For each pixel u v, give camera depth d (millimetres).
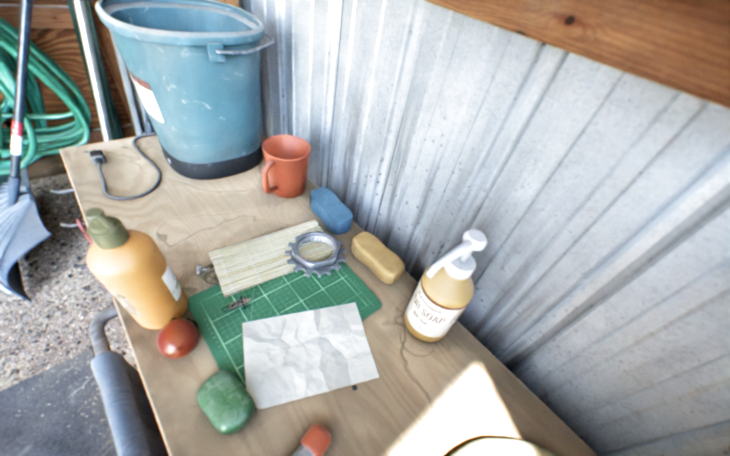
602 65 354
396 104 620
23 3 1034
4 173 1352
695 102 312
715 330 365
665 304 396
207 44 575
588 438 560
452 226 624
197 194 750
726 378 378
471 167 530
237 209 737
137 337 495
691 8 265
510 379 549
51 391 1133
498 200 515
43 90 1665
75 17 1493
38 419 1071
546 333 563
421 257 718
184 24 753
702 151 318
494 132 477
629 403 482
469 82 477
